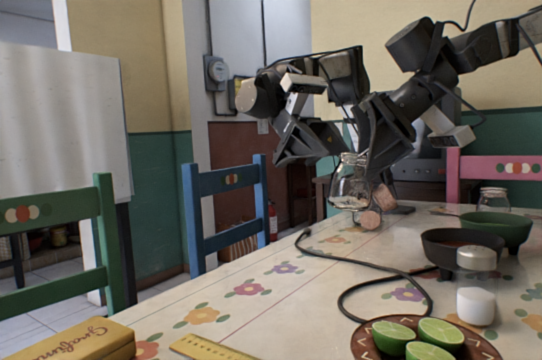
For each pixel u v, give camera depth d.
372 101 0.529
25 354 0.371
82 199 0.814
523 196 1.427
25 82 1.318
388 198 0.572
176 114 2.569
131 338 0.403
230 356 0.394
